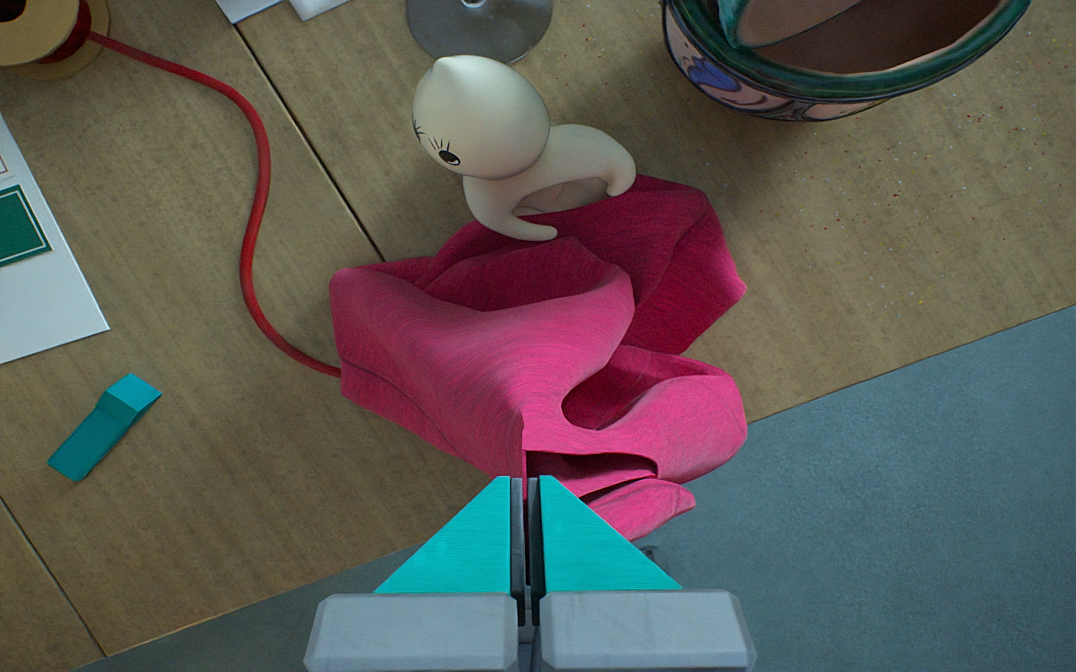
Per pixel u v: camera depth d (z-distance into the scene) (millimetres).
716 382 328
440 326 240
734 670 87
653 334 359
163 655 1221
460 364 200
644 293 332
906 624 1108
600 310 245
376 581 1176
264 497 391
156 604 403
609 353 230
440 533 112
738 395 334
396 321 254
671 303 353
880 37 327
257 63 371
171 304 386
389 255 373
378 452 383
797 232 355
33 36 351
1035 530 1078
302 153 372
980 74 341
